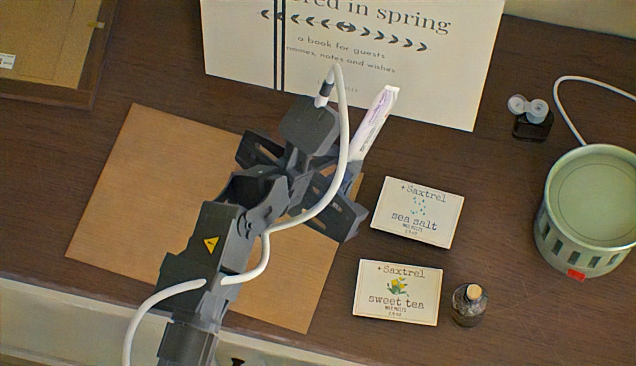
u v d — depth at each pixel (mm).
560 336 1339
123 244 1385
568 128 1429
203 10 1303
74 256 1381
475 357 1333
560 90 1447
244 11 1287
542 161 1415
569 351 1333
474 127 1432
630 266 1366
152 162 1421
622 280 1361
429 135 1430
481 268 1369
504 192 1402
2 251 1390
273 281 1365
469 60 1262
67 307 1613
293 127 1112
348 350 1339
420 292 1330
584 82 1450
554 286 1360
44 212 1406
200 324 1064
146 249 1382
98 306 1554
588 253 1276
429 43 1256
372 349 1338
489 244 1379
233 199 1147
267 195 1107
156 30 1489
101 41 1469
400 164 1417
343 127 1043
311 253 1376
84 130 1442
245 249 1097
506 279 1364
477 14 1202
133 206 1401
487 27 1214
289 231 1386
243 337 1510
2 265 1383
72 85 1450
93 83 1449
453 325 1346
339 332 1346
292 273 1368
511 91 1448
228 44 1341
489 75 1457
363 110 1444
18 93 1446
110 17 1481
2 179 1422
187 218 1395
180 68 1469
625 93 1439
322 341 1343
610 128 1428
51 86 1449
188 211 1398
